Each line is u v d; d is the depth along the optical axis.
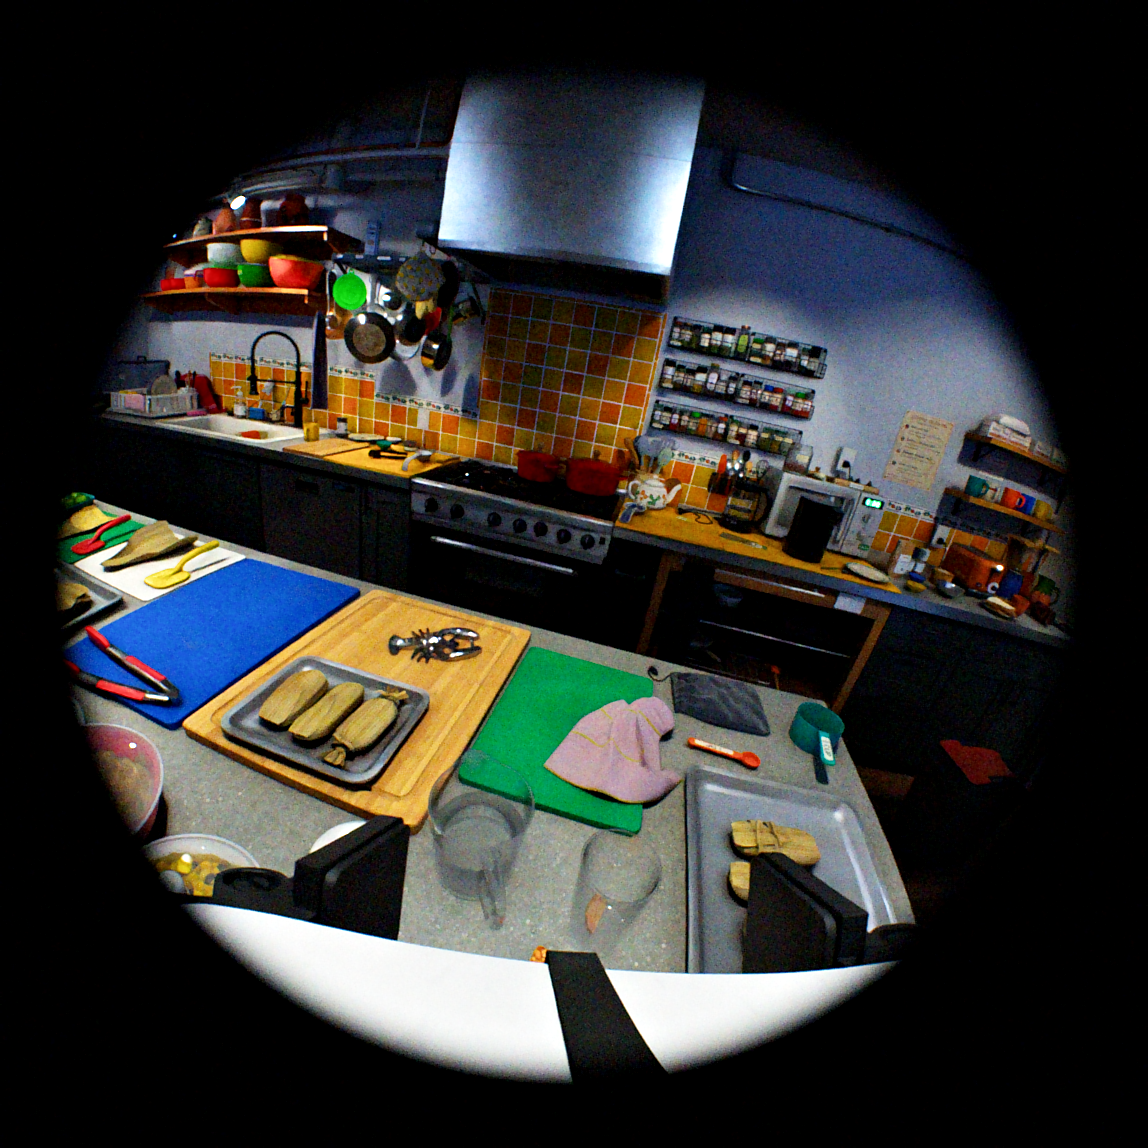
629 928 0.423
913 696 1.837
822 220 1.822
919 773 1.554
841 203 1.774
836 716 0.737
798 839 0.515
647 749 0.648
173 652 0.636
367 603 0.876
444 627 0.843
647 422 2.312
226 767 0.497
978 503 1.897
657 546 1.812
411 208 2.152
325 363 2.397
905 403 2.018
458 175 1.537
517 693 0.718
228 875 0.062
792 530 1.826
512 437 2.472
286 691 0.570
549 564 1.963
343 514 2.093
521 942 0.394
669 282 1.676
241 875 0.064
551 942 0.399
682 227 1.759
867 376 2.018
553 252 1.580
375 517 2.062
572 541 1.892
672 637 1.902
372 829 0.091
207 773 0.482
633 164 1.421
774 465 2.256
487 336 2.311
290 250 2.323
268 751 0.513
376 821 0.097
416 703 0.636
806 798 0.601
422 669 0.719
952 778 1.392
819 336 2.005
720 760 0.672
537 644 0.881
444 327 2.345
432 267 1.714
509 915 0.417
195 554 0.877
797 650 2.325
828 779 0.663
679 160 1.388
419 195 2.122
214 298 2.307
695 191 1.893
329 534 2.150
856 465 2.169
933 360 1.921
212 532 2.326
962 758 1.413
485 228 1.592
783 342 2.045
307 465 2.013
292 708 0.553
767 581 1.750
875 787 1.926
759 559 1.746
